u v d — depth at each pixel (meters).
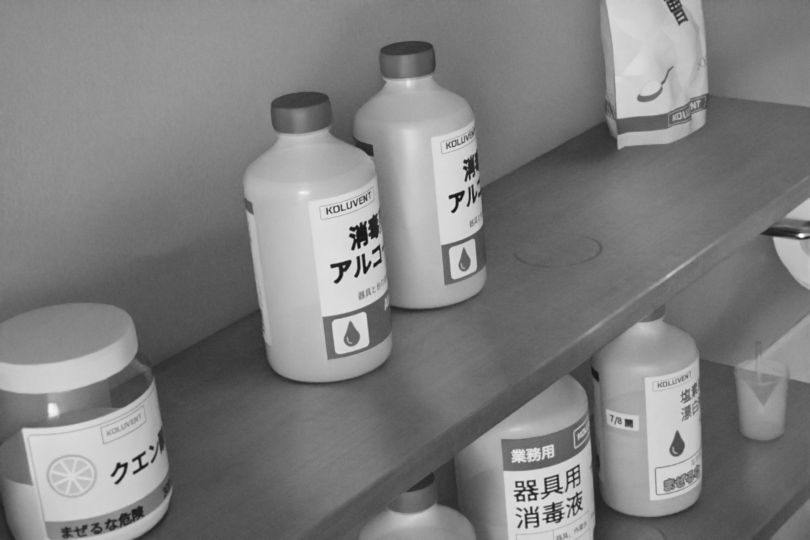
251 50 1.038
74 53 0.926
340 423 0.922
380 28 1.133
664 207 1.185
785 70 1.637
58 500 0.801
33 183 0.919
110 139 0.958
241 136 1.043
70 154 0.936
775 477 1.319
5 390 0.848
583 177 1.258
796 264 1.583
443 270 1.042
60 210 0.937
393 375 0.972
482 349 0.994
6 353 0.795
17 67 0.897
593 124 1.371
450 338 1.012
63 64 0.922
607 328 1.021
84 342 0.799
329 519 0.833
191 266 1.027
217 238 1.041
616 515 1.287
